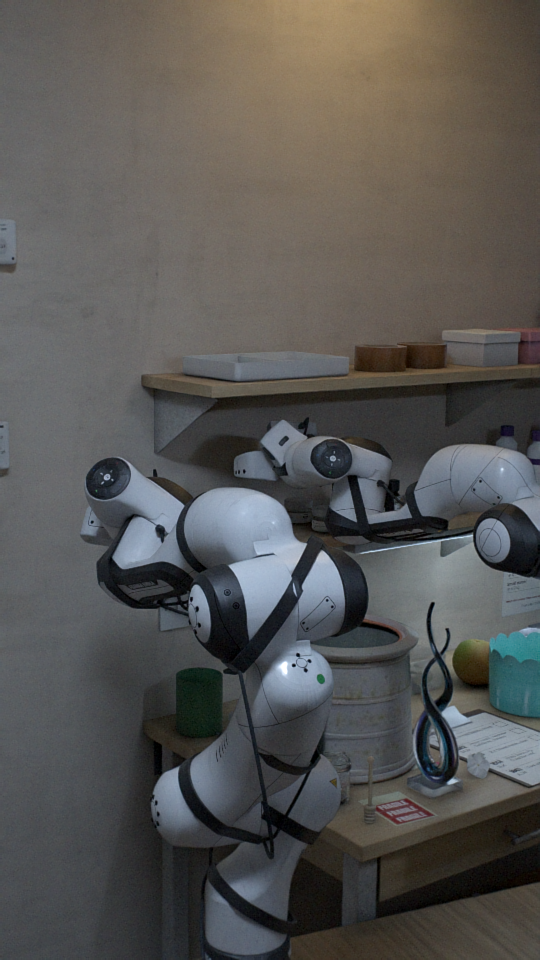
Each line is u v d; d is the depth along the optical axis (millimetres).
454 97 2784
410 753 2327
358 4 2597
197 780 1632
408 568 2910
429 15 2709
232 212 2495
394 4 2651
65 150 2271
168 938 2582
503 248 2937
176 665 2575
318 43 2554
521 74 2890
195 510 1636
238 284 2527
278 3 2486
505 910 2098
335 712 2239
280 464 2336
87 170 2302
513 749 2411
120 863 2566
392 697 2262
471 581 3037
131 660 2510
